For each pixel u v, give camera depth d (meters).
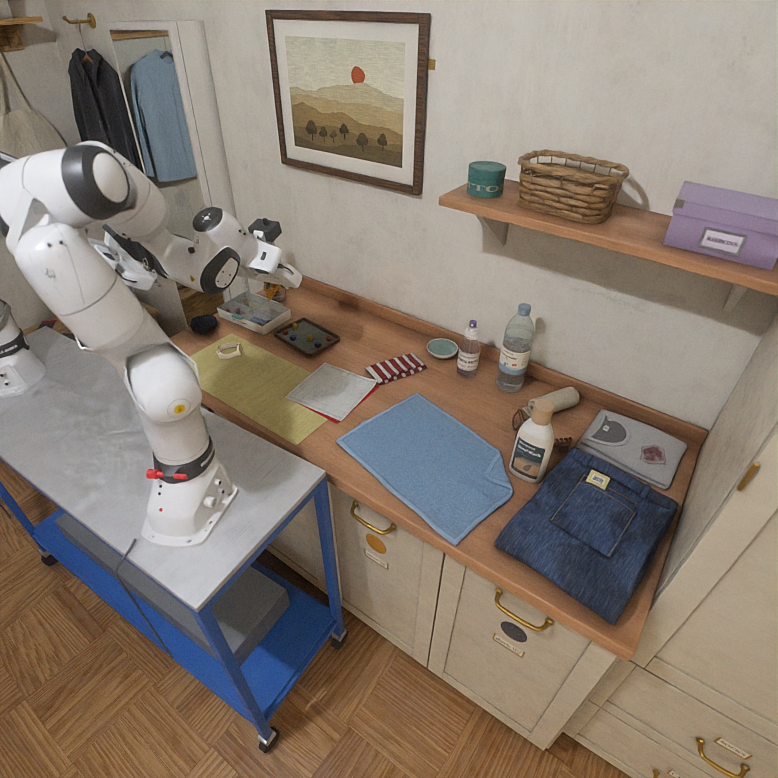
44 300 0.698
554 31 1.022
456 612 1.265
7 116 2.034
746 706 0.935
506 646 1.206
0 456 1.171
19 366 1.332
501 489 1.147
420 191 1.410
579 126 1.092
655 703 1.103
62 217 0.680
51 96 2.190
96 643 1.693
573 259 1.261
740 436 0.842
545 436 1.081
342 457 1.229
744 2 0.821
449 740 1.490
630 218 1.049
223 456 1.178
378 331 1.677
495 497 1.130
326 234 1.740
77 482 1.106
